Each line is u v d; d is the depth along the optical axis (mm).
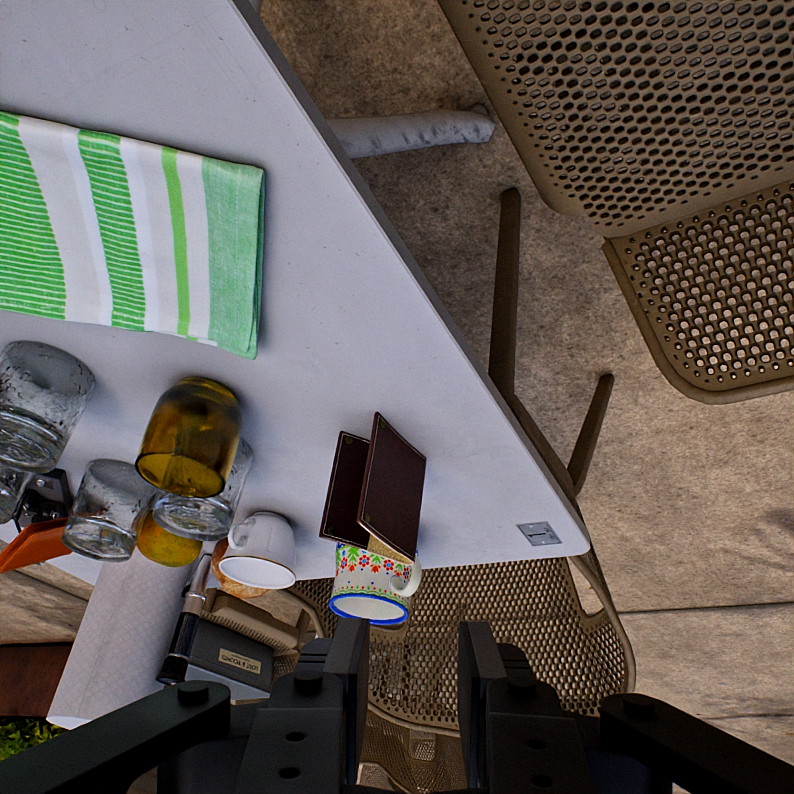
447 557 890
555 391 1795
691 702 3936
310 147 423
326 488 778
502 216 1293
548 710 115
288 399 644
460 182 1316
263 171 433
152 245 491
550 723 99
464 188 1326
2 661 4695
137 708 112
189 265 502
